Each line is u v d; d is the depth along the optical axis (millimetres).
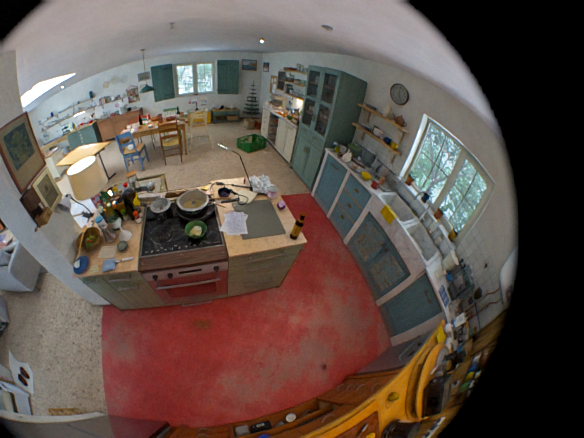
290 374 1293
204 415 1052
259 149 3982
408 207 1475
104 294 1308
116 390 1106
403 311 1206
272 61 3595
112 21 525
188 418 1021
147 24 859
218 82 4529
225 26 1277
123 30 819
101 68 2624
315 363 1333
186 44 2365
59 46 451
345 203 2124
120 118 4380
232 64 4032
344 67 1683
